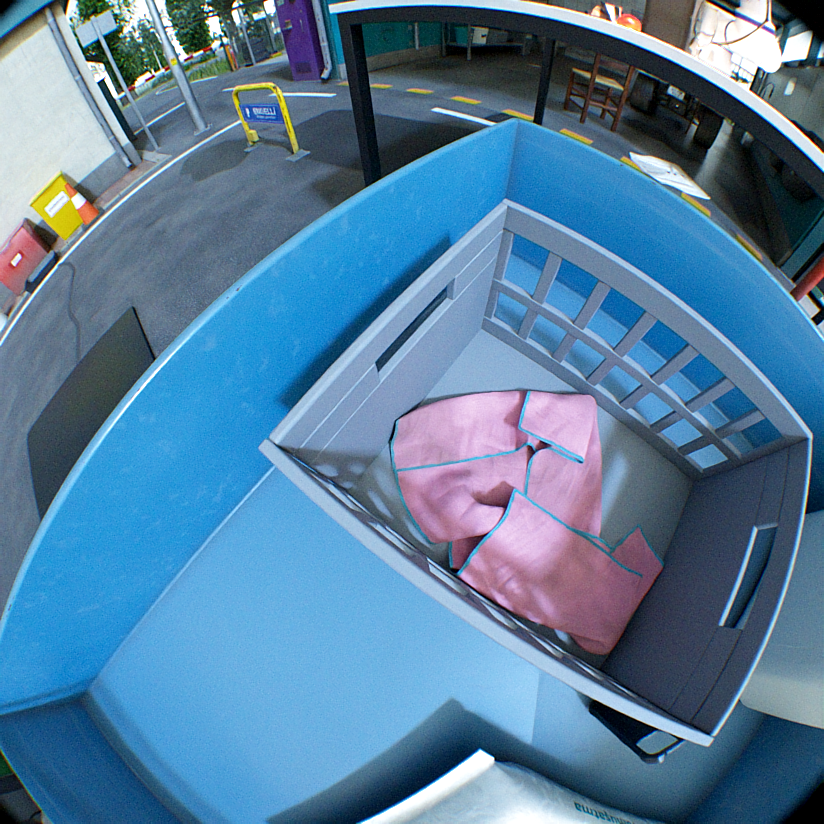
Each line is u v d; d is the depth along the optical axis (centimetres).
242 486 37.9
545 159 33.0
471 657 31.0
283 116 136.2
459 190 33.3
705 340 20.7
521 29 26.8
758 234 129.8
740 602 27.1
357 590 34.9
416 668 31.0
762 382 17.7
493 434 38.7
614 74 323.4
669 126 205.8
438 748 26.4
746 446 35.8
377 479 38.0
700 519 28.1
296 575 35.9
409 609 33.7
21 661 13.4
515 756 24.8
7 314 165.0
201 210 152.4
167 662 31.1
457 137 161.3
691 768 16.4
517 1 21.5
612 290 41.9
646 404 40.3
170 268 133.9
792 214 94.6
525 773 19.9
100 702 26.6
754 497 20.4
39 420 106.5
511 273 50.2
